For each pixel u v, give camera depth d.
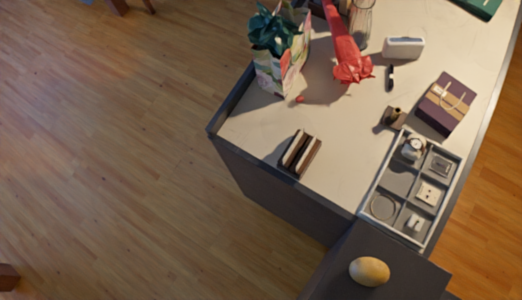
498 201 1.527
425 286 0.683
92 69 2.602
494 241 1.469
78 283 2.038
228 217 1.940
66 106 2.547
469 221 1.546
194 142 2.163
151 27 2.588
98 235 2.117
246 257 1.833
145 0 2.485
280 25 0.914
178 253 1.944
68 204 2.253
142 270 1.964
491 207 1.530
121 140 2.313
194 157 2.128
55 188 2.324
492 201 1.538
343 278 0.747
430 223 0.870
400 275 0.710
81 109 2.497
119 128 2.350
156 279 1.923
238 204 1.951
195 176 2.083
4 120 2.681
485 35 1.003
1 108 2.738
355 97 1.072
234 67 2.272
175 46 2.463
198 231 1.959
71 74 2.645
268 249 1.816
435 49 1.043
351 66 1.021
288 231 1.820
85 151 2.361
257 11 2.379
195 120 2.214
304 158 1.009
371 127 1.024
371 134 1.016
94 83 2.549
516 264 1.391
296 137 0.998
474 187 1.594
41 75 2.735
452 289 1.461
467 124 0.932
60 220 2.227
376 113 1.034
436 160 0.918
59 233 2.195
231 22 2.406
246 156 1.108
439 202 0.881
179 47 2.451
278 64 0.966
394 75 1.057
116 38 2.646
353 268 0.713
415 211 0.895
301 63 1.117
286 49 0.924
